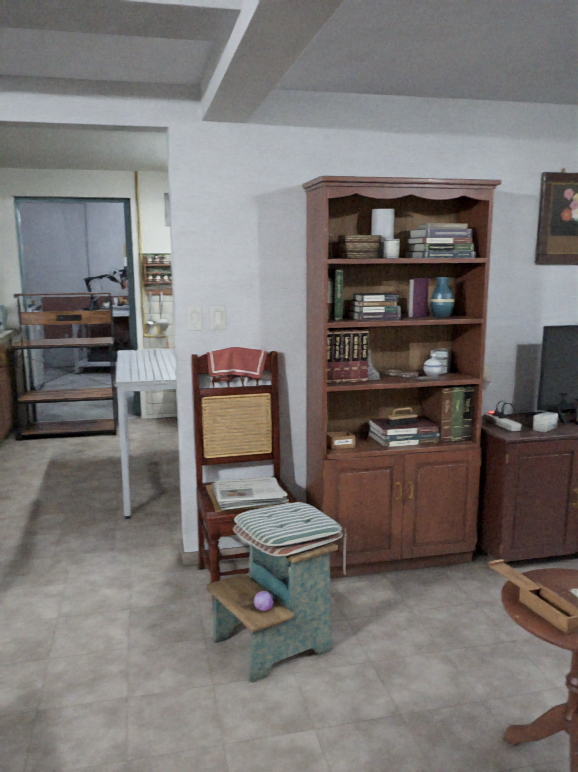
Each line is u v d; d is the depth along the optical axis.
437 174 3.209
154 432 5.789
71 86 2.776
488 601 2.955
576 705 1.901
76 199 5.865
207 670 2.473
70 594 3.030
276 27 1.717
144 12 1.780
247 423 3.165
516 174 3.301
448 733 2.143
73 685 2.389
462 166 3.230
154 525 3.799
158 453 5.177
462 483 3.192
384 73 2.711
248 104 2.596
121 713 2.242
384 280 3.233
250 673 2.405
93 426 5.788
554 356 3.283
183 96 2.882
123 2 1.709
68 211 8.868
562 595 1.915
